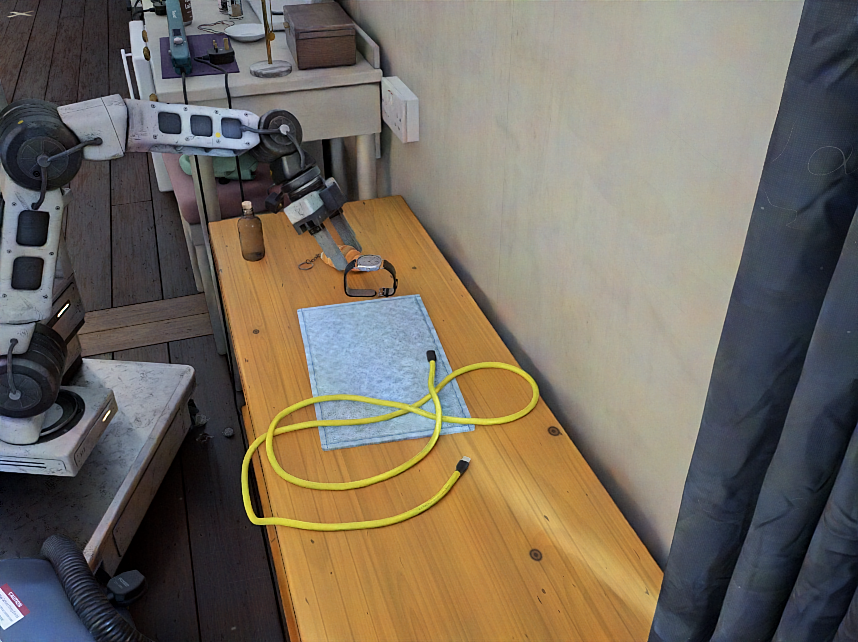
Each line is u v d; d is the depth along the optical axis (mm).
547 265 1097
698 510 589
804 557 548
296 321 1224
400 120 1538
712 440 554
